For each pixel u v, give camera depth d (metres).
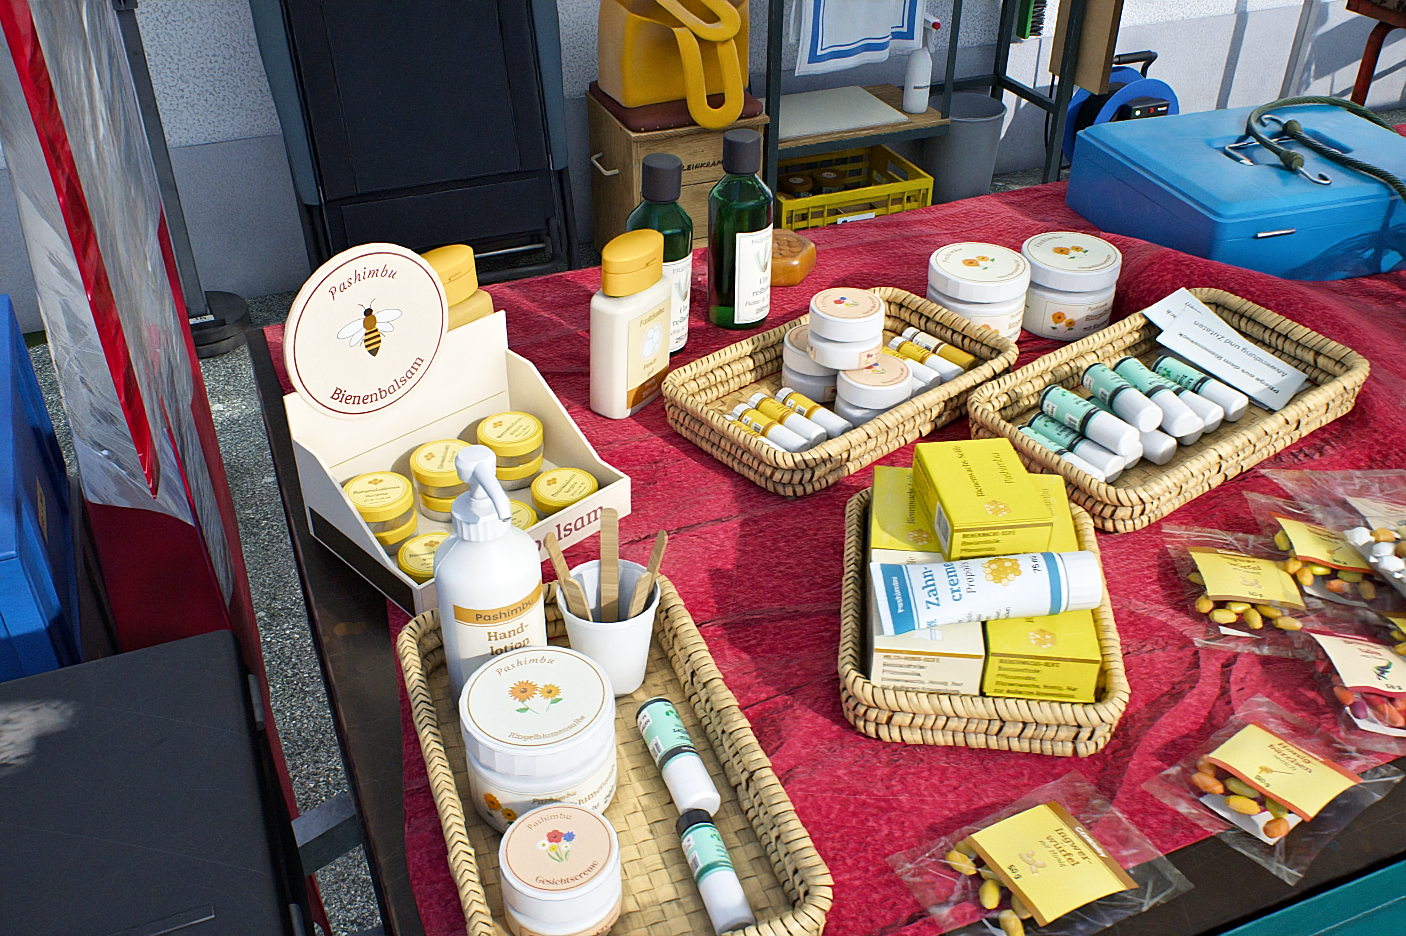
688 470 0.935
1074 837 0.647
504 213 2.701
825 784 0.690
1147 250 1.109
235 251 2.847
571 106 2.970
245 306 2.739
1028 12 3.248
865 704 0.700
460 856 0.596
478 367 0.909
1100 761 0.704
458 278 0.917
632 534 0.871
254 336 1.101
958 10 2.877
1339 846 0.659
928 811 0.675
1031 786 0.689
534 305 1.146
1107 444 0.895
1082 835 0.650
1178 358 1.023
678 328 1.055
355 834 1.150
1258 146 1.255
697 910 0.617
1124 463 0.908
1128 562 0.849
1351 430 0.960
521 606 0.672
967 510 0.732
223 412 2.510
